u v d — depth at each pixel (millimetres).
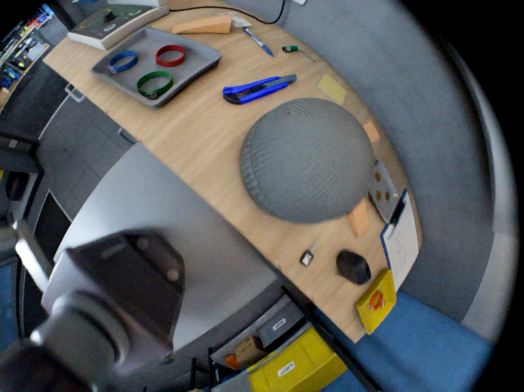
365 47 111
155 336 174
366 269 233
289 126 135
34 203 964
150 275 272
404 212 310
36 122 777
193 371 1214
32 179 821
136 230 341
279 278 1317
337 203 150
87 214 332
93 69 159
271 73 227
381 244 318
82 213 330
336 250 302
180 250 371
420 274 444
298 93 239
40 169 882
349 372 621
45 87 670
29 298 1099
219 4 157
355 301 338
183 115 232
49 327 85
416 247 346
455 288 209
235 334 1381
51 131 860
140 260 279
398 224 313
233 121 242
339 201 147
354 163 123
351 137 116
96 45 141
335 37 138
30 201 919
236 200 266
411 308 549
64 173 979
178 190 348
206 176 255
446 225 214
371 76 169
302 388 742
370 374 494
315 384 702
